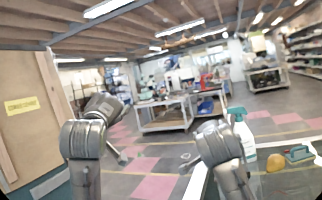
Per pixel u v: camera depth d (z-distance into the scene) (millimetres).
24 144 929
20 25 2653
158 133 4149
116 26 4243
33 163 921
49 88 1225
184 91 4824
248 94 6067
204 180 665
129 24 4645
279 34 8806
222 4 4630
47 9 2561
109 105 457
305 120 2843
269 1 5150
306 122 2758
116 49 7054
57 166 1037
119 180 2404
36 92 1142
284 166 577
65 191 1057
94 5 2728
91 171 292
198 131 499
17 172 819
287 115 3315
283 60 10376
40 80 1206
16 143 892
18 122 955
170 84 5087
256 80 6233
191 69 9200
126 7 2992
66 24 3574
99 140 291
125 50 7646
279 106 3980
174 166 2513
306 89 4725
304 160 588
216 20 6182
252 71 5990
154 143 3577
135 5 2993
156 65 11817
